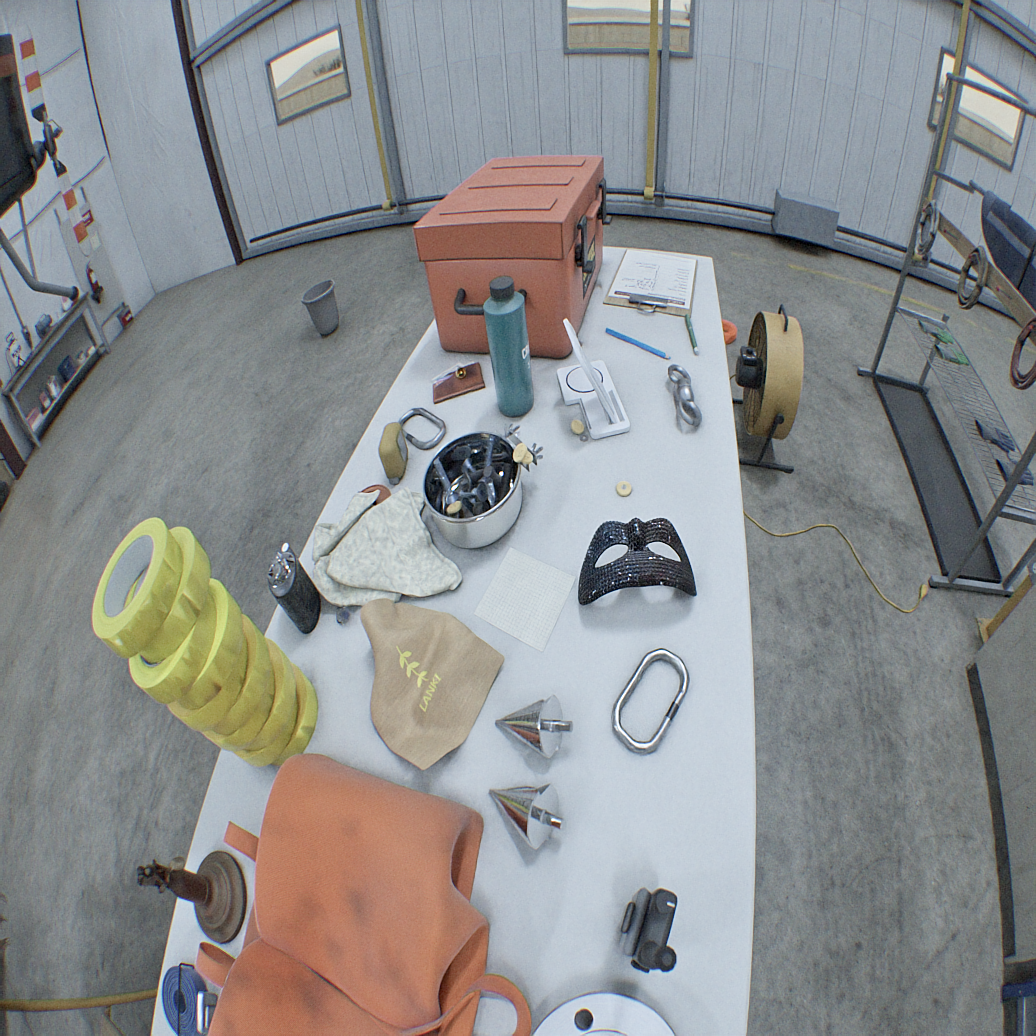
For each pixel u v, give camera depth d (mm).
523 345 754
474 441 720
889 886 1066
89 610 1624
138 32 2164
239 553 1856
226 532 1934
